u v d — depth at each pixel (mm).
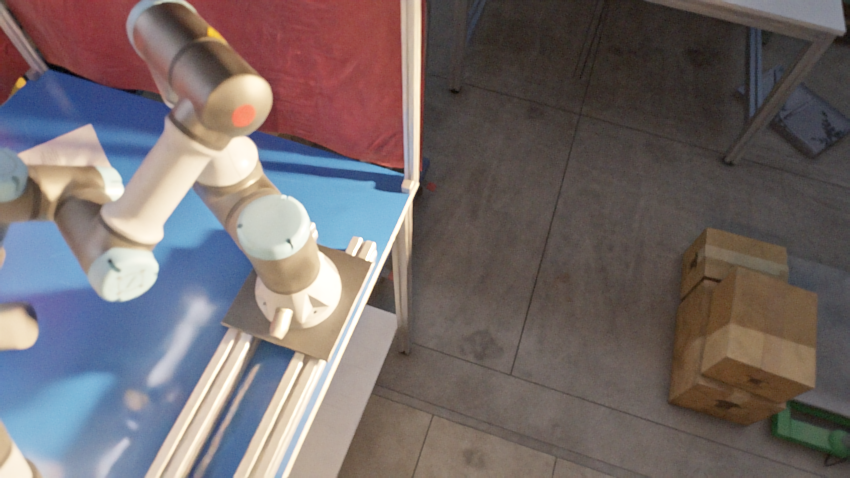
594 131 2364
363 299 917
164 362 846
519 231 2084
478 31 2671
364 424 1695
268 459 743
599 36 2693
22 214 556
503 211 2128
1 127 1074
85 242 550
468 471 1637
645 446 1695
